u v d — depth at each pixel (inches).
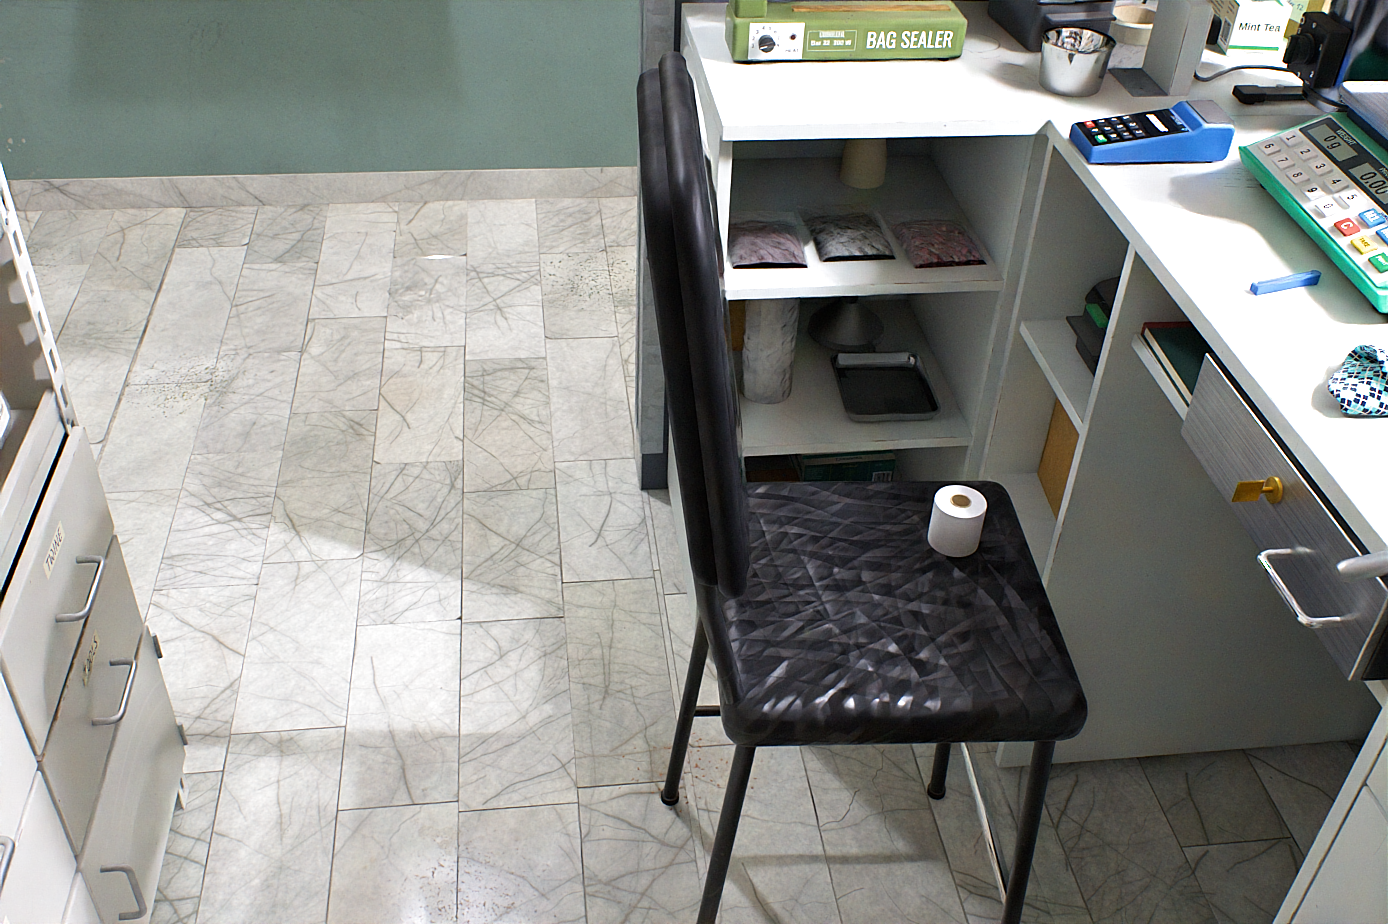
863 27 73.33
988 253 78.89
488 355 118.11
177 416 109.44
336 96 132.51
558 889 75.82
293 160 135.96
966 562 62.08
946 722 55.28
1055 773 83.67
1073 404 69.70
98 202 135.92
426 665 88.88
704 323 43.14
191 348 117.27
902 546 62.80
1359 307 55.56
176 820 78.53
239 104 131.79
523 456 106.95
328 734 84.00
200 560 96.06
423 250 132.29
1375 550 44.26
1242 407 52.00
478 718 85.46
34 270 126.61
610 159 140.22
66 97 129.26
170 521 99.24
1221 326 53.97
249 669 88.03
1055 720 55.58
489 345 119.37
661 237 42.54
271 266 128.79
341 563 96.37
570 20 130.84
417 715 85.48
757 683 55.68
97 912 61.75
